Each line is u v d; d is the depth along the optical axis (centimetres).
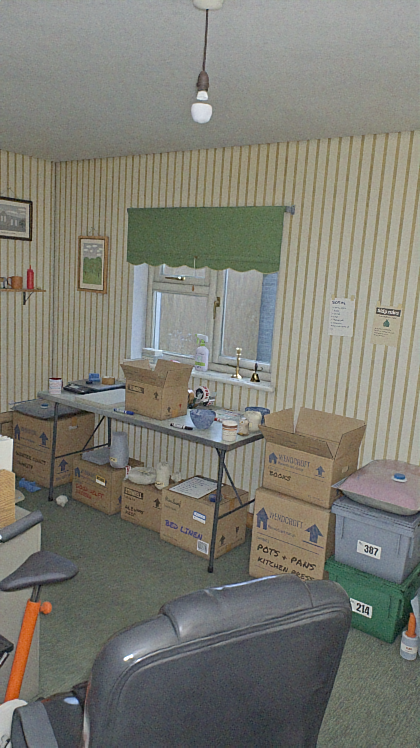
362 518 263.3
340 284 323.0
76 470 399.1
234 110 276.6
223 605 95.7
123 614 274.5
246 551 344.8
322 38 186.9
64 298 464.1
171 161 384.7
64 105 287.8
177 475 372.6
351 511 266.1
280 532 302.9
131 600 286.4
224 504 331.4
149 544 345.5
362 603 270.6
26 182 435.8
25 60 226.2
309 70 216.5
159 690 91.6
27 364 462.7
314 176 325.3
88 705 91.9
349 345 323.6
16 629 207.0
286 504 298.9
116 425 443.7
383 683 239.1
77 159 436.5
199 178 372.6
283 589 101.6
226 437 302.1
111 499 380.0
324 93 242.2
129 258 409.3
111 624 266.3
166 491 345.8
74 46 208.1
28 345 460.6
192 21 180.6
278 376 353.2
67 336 466.9
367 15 168.6
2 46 212.8
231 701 102.8
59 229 458.8
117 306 429.3
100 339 444.1
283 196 338.2
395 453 314.4
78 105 286.0
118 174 414.5
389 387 312.5
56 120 319.6
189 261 377.6
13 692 171.4
